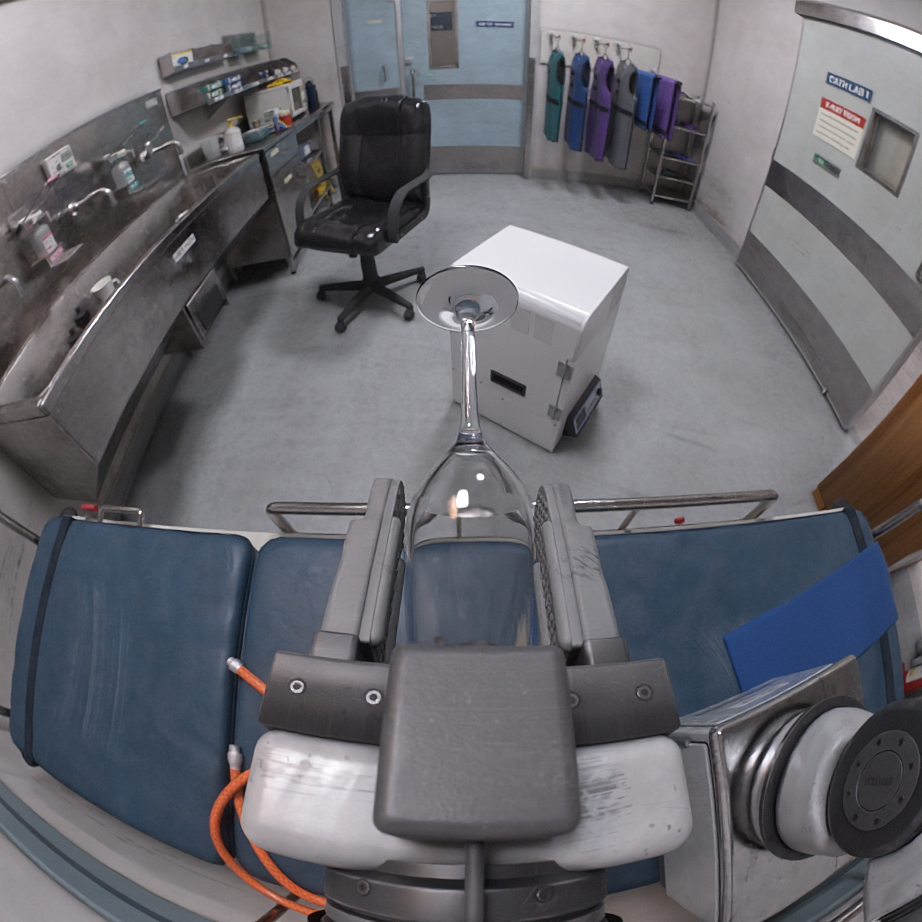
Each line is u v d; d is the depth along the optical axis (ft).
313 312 7.110
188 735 1.422
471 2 6.231
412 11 6.439
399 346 6.490
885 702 1.235
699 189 9.556
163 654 1.637
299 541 2.027
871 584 1.666
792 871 0.476
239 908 1.093
